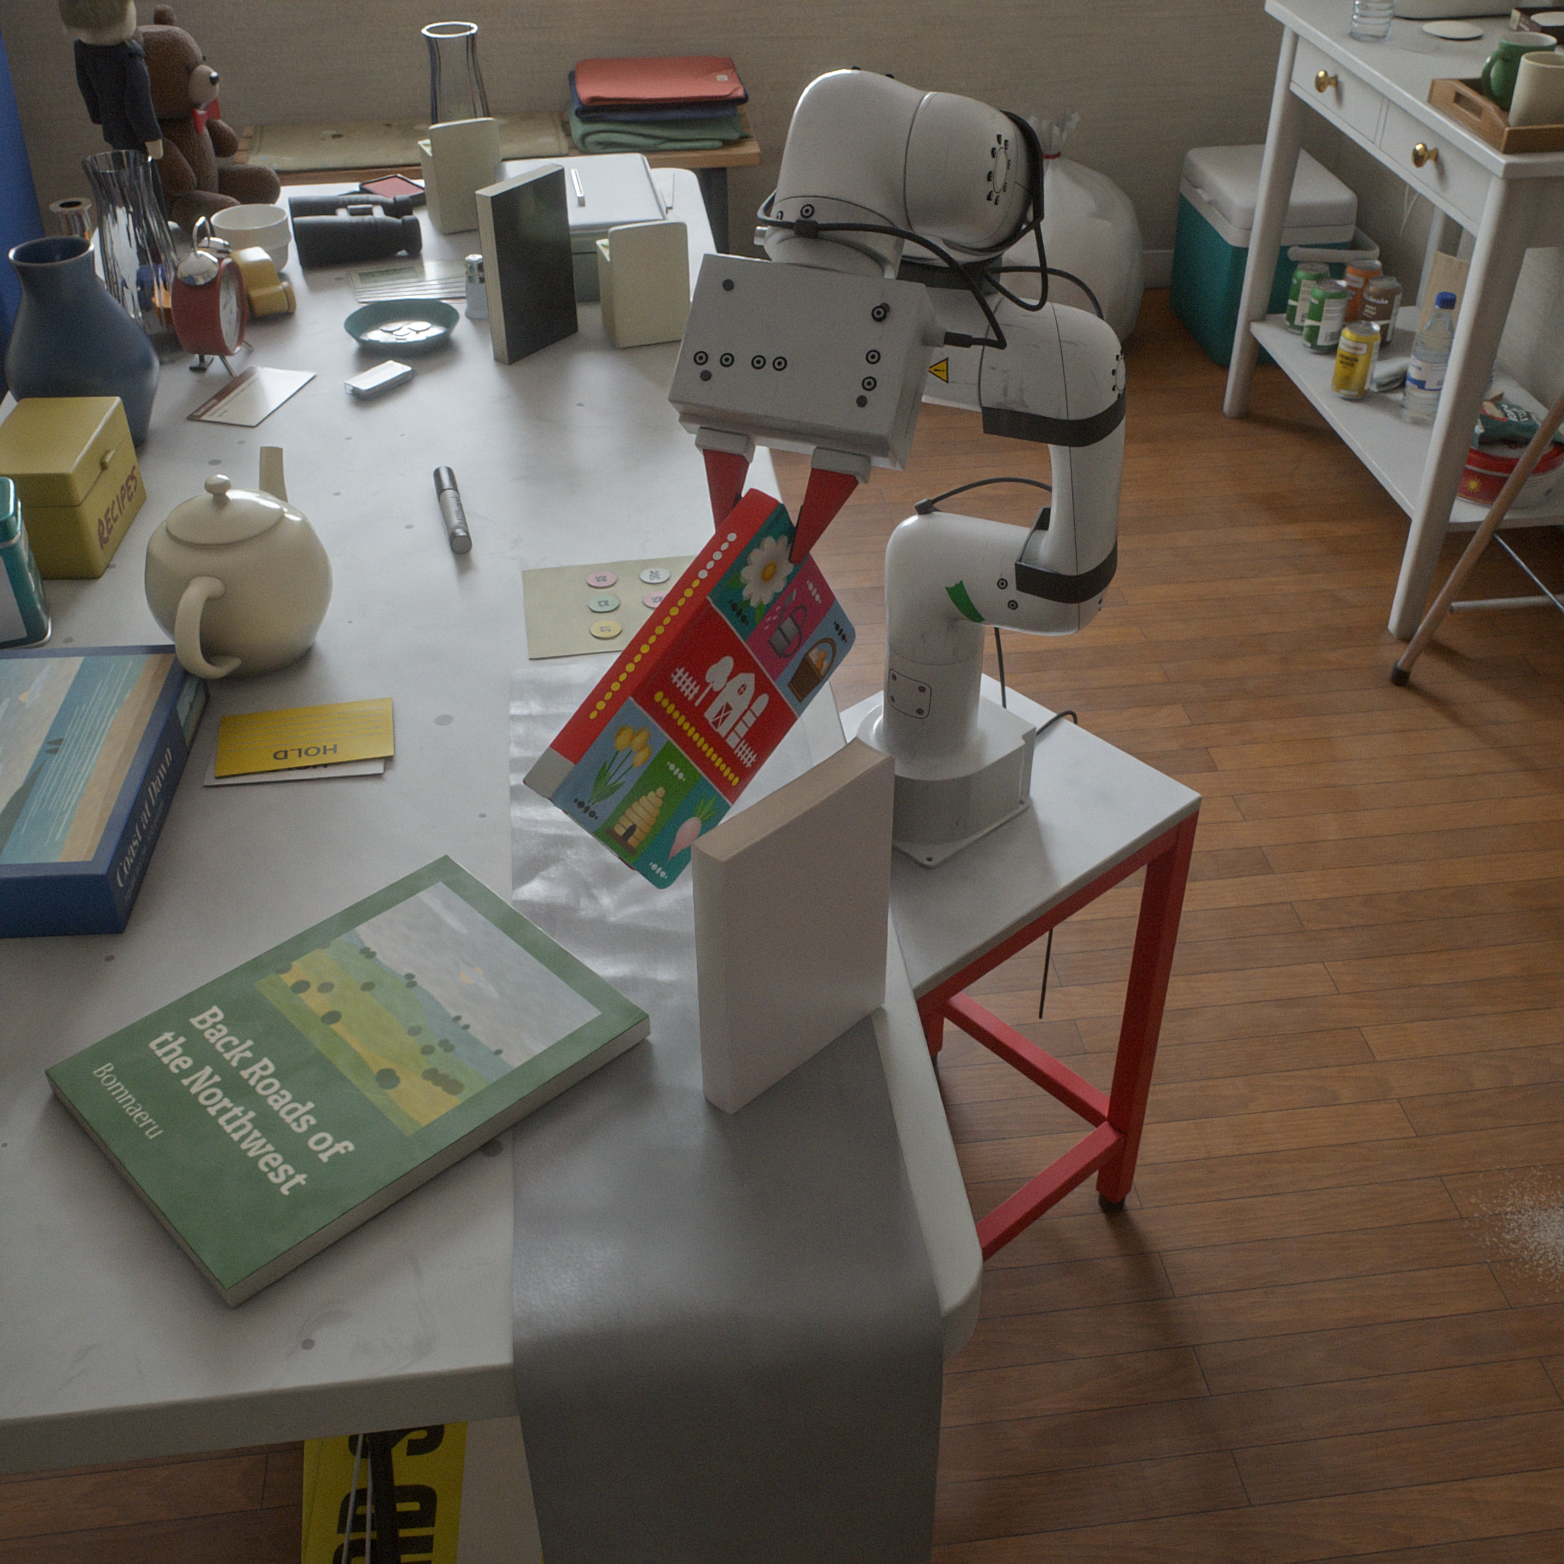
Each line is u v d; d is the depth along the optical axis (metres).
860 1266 0.895
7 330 3.048
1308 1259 1.792
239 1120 0.961
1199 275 3.604
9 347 1.581
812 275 0.943
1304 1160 1.896
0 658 1.278
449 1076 0.985
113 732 1.201
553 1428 0.868
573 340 1.861
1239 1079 1.992
